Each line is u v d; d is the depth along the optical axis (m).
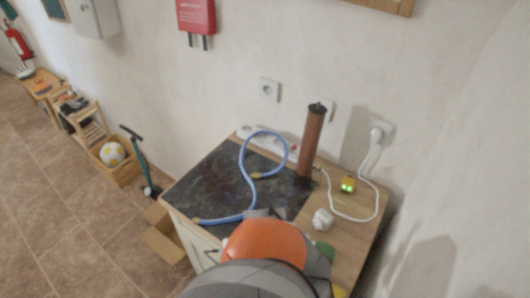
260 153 0.966
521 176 0.210
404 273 0.435
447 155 0.491
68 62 2.066
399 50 0.583
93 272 1.397
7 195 1.796
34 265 1.384
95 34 1.144
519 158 0.223
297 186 0.850
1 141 2.338
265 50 0.831
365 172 0.871
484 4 0.420
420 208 0.547
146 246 1.568
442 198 0.418
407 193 0.793
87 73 1.890
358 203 0.797
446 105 0.578
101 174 2.016
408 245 0.505
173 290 1.367
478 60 0.471
